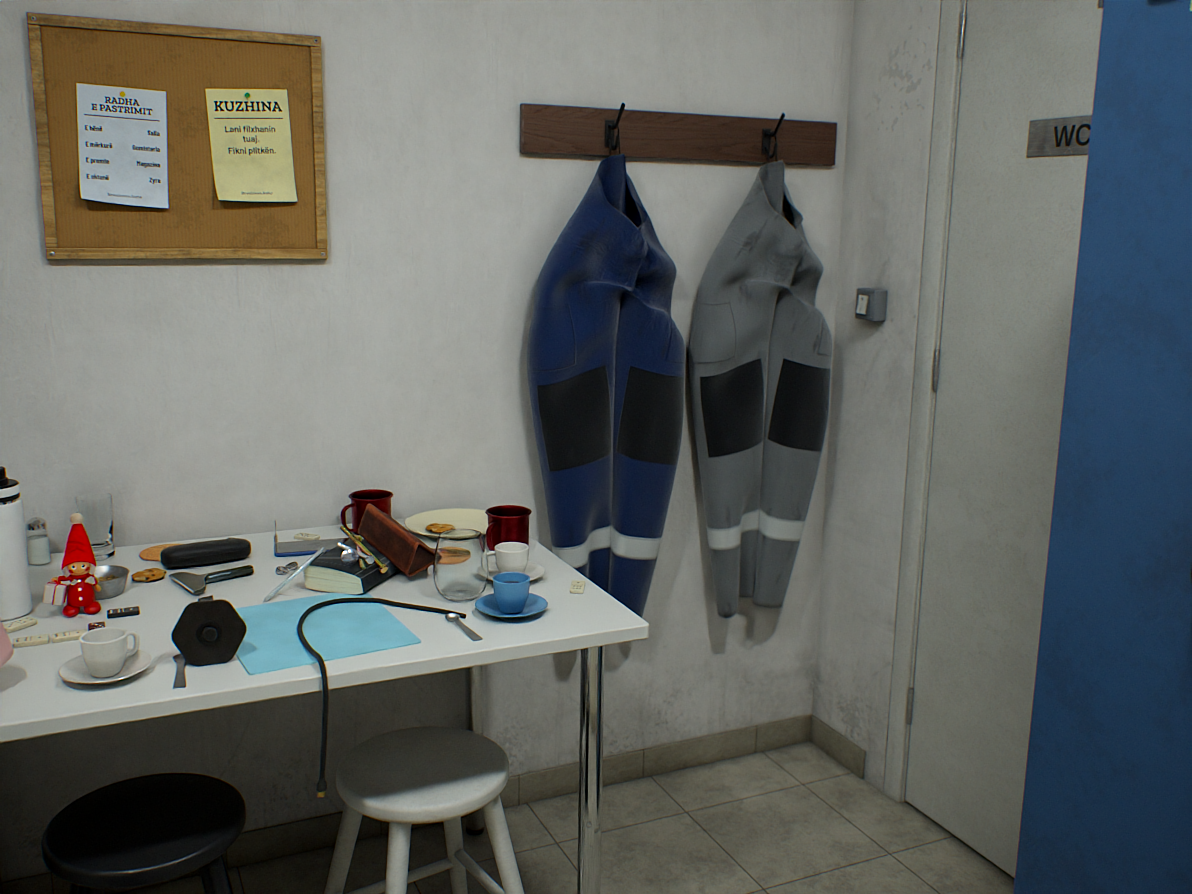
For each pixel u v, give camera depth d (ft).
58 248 6.503
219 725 7.500
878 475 8.646
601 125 7.780
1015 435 7.399
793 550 8.830
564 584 6.429
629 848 8.019
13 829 7.065
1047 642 5.276
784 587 8.880
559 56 7.626
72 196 6.496
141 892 7.407
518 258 7.774
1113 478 4.869
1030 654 7.410
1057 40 6.865
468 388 7.799
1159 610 4.701
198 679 5.047
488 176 7.573
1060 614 5.192
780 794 8.806
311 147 7.008
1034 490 7.281
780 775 9.107
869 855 7.982
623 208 7.708
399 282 7.452
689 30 7.997
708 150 8.169
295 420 7.332
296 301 7.191
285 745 7.723
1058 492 5.153
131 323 6.801
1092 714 5.062
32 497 6.749
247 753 7.619
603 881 7.616
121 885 5.147
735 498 8.471
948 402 7.957
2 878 7.092
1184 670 4.611
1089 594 5.031
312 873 7.652
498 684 8.339
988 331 7.557
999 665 7.676
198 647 5.182
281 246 7.043
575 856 7.907
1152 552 4.713
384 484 7.671
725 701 9.272
